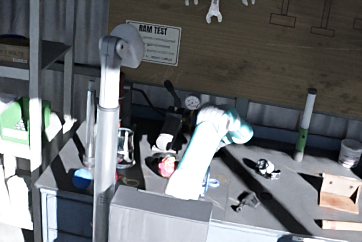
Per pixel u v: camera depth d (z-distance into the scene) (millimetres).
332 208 1833
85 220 1829
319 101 2175
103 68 1148
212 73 2207
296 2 2024
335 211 1820
